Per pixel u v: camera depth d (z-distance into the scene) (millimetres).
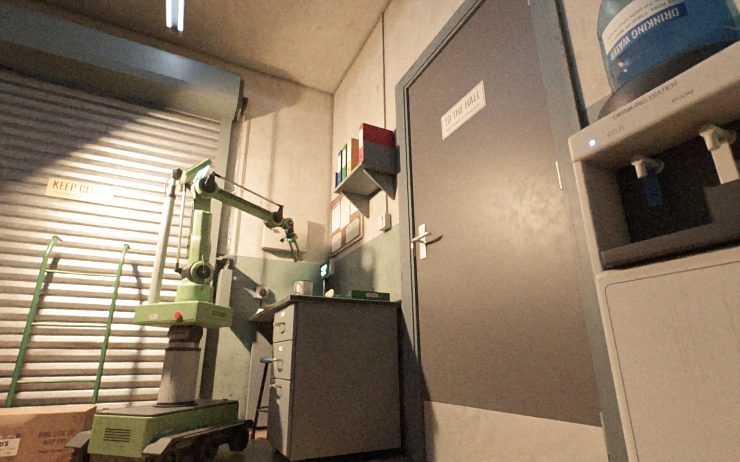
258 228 2934
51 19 2390
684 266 588
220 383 2524
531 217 1329
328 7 2730
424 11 2219
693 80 611
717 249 557
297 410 1631
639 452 610
